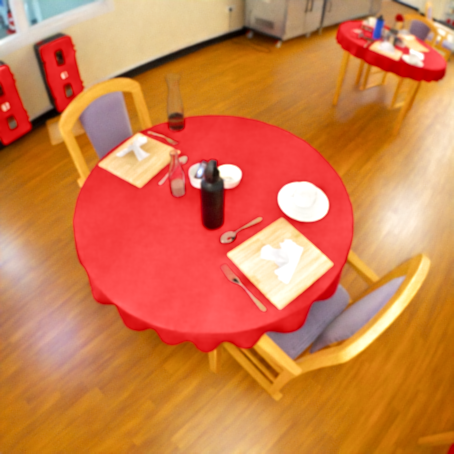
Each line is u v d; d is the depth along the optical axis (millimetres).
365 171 2467
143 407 1431
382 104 3135
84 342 1614
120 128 1503
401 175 2465
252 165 1347
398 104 3149
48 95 2639
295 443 1339
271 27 3675
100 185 1264
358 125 2851
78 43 2582
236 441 1348
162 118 2804
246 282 1028
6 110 2244
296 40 4082
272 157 1381
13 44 2088
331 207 1223
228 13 3699
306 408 1446
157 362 1578
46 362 1524
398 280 869
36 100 2616
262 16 3646
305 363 937
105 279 1017
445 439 1061
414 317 1733
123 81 1422
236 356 1600
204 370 1564
